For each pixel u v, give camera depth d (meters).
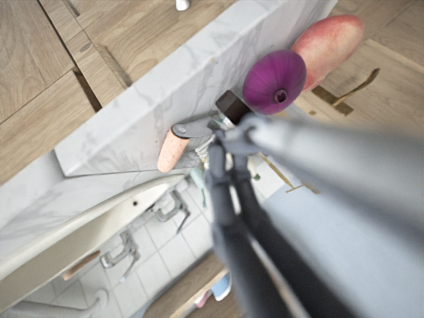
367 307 0.377
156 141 0.127
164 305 0.397
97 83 0.139
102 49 0.157
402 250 0.393
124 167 0.125
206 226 0.488
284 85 0.106
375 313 0.372
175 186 0.447
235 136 0.062
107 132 0.085
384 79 0.374
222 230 0.054
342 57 0.128
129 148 0.105
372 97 0.364
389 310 0.369
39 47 0.171
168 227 0.508
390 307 0.370
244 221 0.066
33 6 0.199
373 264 0.396
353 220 0.428
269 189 0.484
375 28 0.406
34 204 0.084
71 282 0.517
